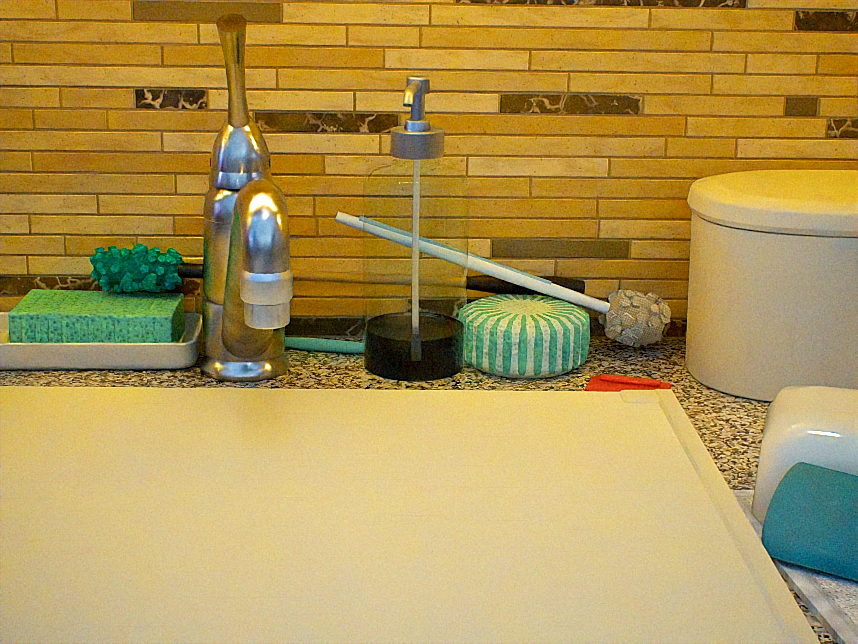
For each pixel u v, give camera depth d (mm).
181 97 920
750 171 919
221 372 880
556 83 928
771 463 667
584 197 953
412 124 850
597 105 934
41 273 950
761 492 674
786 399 696
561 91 930
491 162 942
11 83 912
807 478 648
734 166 950
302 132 931
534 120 935
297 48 914
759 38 926
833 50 930
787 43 928
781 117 943
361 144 934
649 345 970
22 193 934
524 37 918
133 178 934
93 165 930
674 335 984
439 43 917
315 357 930
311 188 941
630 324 928
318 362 920
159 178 934
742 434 804
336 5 907
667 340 983
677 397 865
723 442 791
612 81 930
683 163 948
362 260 958
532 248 961
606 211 956
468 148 938
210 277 870
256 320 695
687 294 976
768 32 926
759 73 934
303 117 927
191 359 897
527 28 918
